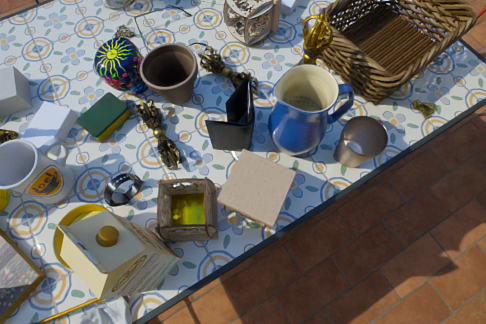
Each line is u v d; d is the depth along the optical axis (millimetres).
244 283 1196
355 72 618
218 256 534
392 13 745
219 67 658
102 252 309
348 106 518
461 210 1300
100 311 495
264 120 639
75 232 312
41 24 752
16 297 491
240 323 1142
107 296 336
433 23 688
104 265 298
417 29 724
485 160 1388
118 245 326
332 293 1179
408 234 1262
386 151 609
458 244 1245
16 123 642
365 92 633
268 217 460
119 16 759
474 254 1229
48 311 502
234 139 552
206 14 759
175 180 485
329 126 632
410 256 1228
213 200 555
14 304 492
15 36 737
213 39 726
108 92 632
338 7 631
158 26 745
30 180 477
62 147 552
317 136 510
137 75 602
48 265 530
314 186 582
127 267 333
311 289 1185
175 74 656
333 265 1219
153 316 498
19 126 639
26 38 734
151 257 380
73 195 580
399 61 689
